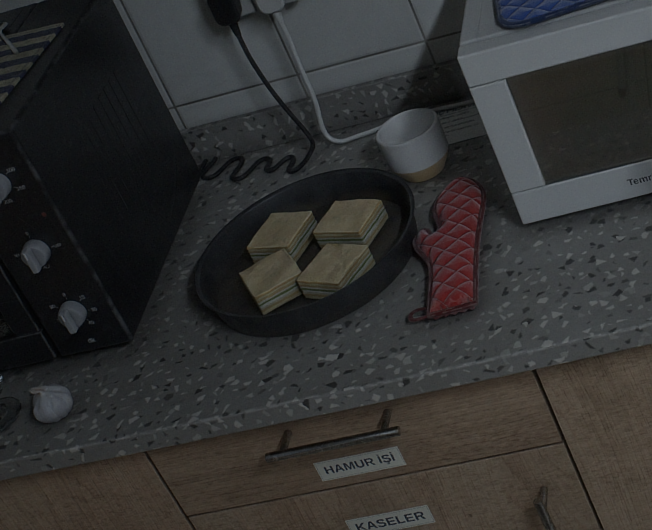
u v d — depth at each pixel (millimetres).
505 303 1738
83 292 1828
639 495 1821
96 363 1885
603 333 1640
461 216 1871
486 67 1724
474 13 1798
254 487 1829
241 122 2220
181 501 1846
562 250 1794
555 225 1843
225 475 1820
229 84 2199
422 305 1784
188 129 2236
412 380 1679
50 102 1809
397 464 1802
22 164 1731
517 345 1666
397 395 1691
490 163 2012
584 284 1724
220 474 1819
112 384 1835
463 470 1805
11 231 1782
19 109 1745
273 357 1784
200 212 2136
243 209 2106
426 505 1837
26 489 1844
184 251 2057
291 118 2149
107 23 2007
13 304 1836
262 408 1708
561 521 1847
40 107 1783
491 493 1824
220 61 2179
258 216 2019
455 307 1731
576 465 1797
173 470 1818
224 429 1725
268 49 2167
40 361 1884
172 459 1808
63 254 1798
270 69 2184
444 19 2135
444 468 1804
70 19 1946
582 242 1795
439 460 1797
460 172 2015
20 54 1885
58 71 1846
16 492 1847
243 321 1811
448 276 1770
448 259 1800
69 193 1801
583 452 1785
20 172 1737
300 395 1705
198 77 2194
